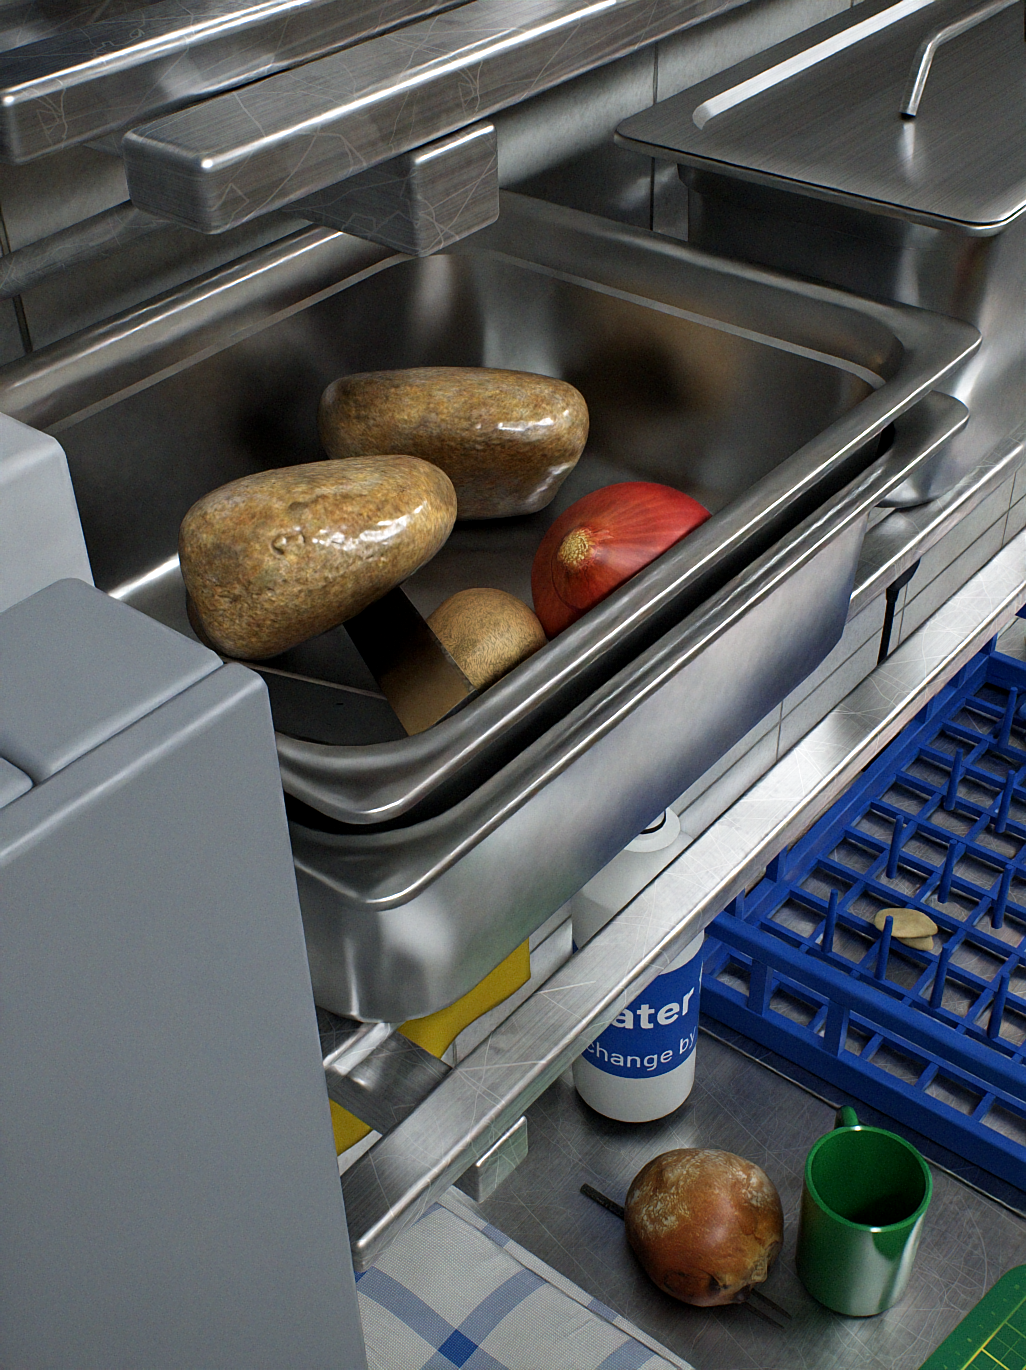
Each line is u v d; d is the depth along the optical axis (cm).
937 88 73.2
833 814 134.1
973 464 73.8
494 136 31.2
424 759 40.7
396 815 39.6
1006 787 131.7
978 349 57.6
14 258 41.6
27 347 61.5
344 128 28.2
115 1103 8.7
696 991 108.0
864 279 66.2
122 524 62.4
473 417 63.0
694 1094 116.2
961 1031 118.7
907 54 76.7
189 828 8.3
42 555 9.2
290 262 65.1
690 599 51.4
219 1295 10.2
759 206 67.1
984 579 68.9
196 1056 9.1
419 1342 99.1
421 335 71.6
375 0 34.6
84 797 7.6
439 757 40.7
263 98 28.2
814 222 65.9
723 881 55.4
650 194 89.5
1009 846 135.0
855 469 57.7
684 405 66.5
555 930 115.3
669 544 52.9
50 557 9.2
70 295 62.1
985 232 60.4
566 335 68.8
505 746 45.9
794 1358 100.6
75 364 58.6
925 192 62.3
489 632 54.1
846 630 136.1
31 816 7.5
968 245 63.8
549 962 116.6
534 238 68.0
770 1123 114.2
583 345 68.5
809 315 61.3
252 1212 10.2
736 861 56.1
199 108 27.9
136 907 8.2
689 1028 109.4
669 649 49.0
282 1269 10.7
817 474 51.0
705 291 63.7
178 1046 8.9
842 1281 100.5
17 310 60.5
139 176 27.3
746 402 64.5
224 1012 9.1
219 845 8.5
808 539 53.4
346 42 34.5
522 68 31.2
